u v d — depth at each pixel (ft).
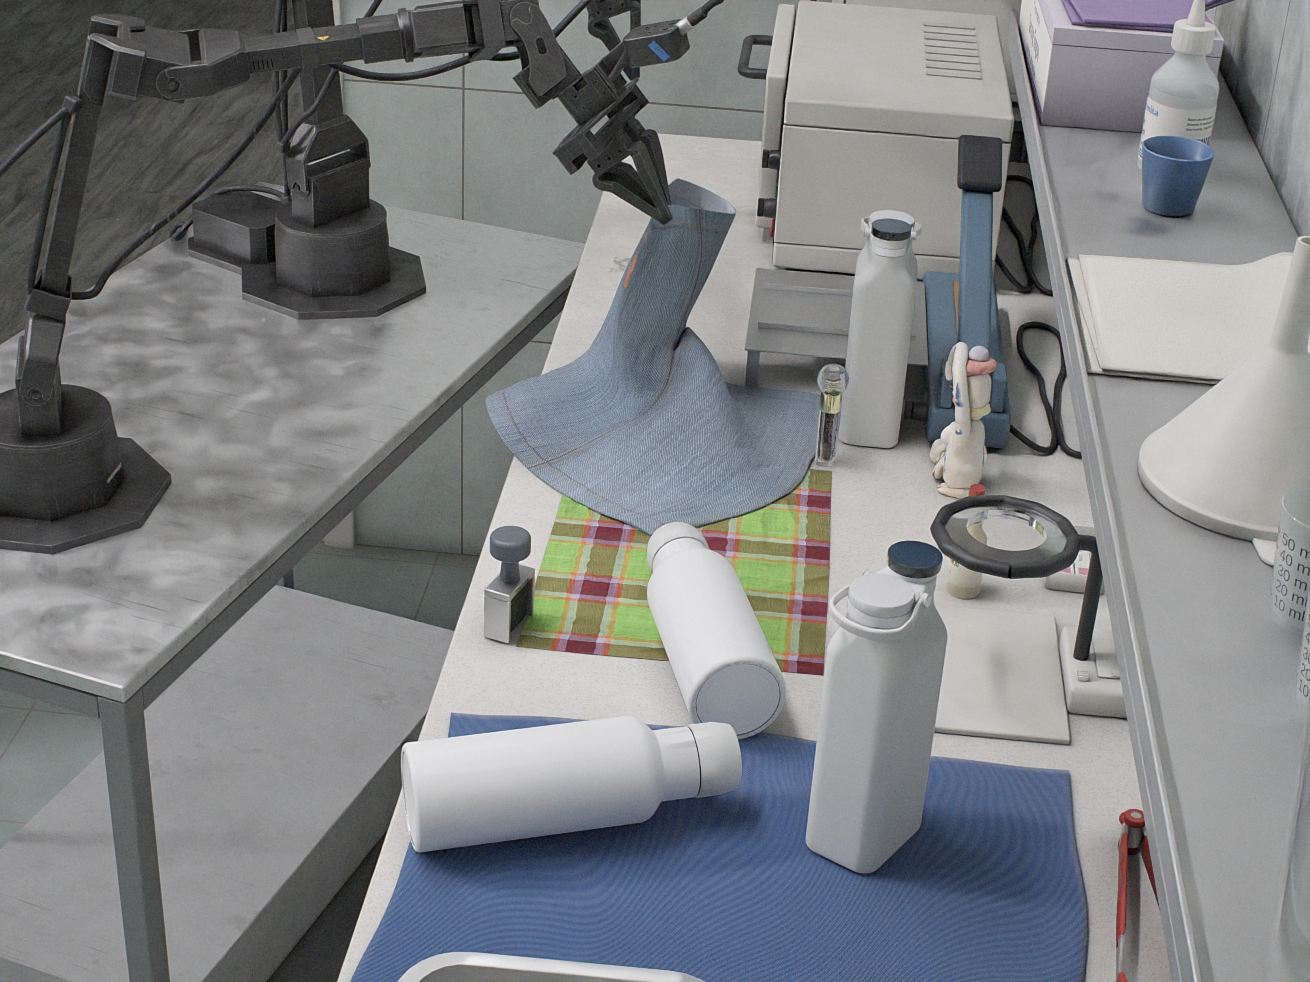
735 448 6.018
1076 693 5.037
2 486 5.911
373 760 7.770
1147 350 3.536
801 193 7.190
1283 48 4.427
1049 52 4.568
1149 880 4.526
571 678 5.108
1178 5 4.658
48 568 5.782
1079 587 5.563
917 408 6.273
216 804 7.491
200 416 6.626
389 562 11.015
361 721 7.984
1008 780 4.807
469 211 10.149
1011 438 6.355
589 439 6.128
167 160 16.101
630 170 5.941
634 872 4.461
